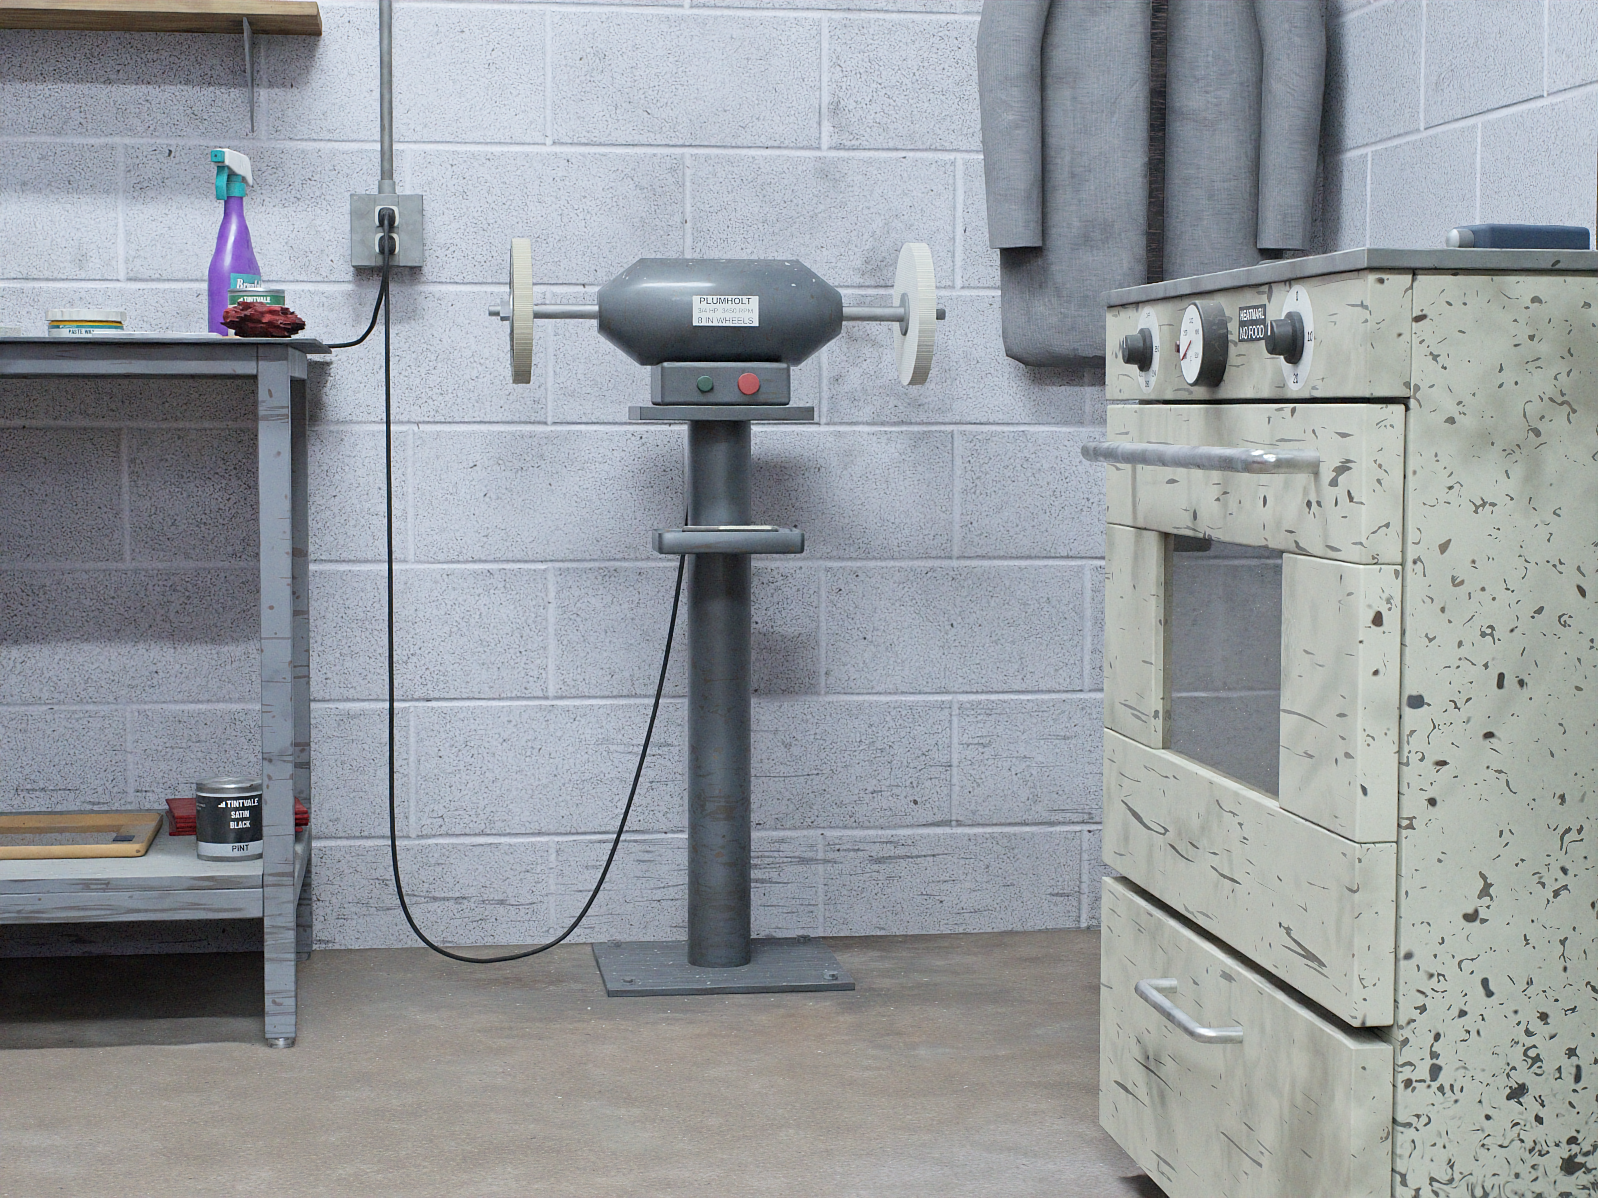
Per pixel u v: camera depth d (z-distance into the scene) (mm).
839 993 3654
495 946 3968
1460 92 3542
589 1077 3191
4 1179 2762
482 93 3890
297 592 3819
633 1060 3275
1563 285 1998
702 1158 2846
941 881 4070
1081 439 4054
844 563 4017
